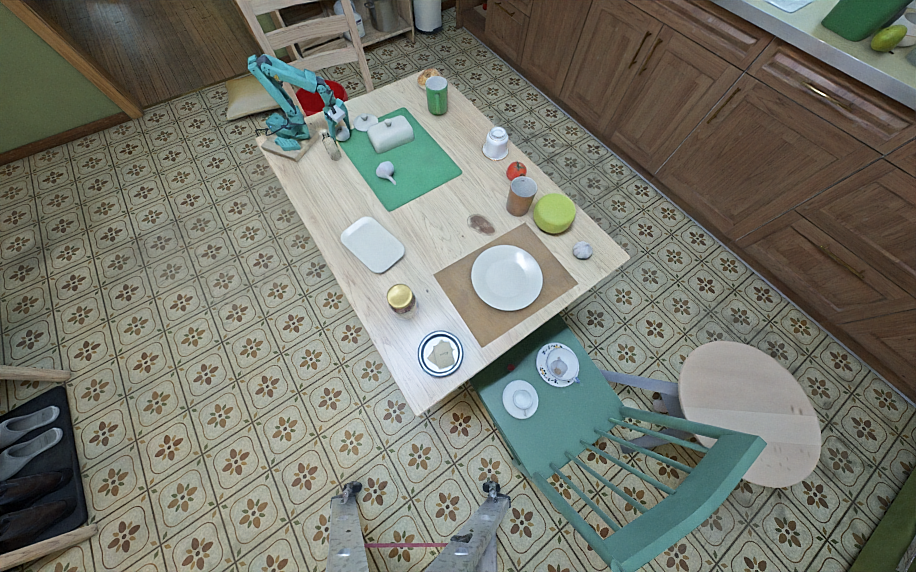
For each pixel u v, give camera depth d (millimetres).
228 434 1296
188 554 1131
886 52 998
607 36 1610
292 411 1339
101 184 1832
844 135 1108
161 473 1234
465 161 973
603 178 1936
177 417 1319
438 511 1201
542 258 829
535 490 1237
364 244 831
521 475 1257
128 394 1353
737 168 1437
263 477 1235
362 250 823
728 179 1492
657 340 1506
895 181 1067
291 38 1173
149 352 1430
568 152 2023
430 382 692
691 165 1601
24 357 1409
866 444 1333
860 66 980
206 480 1227
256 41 2122
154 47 2401
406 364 708
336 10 2145
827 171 1193
